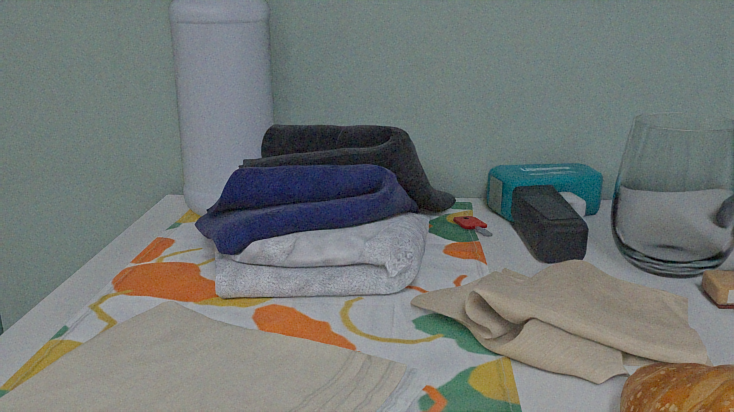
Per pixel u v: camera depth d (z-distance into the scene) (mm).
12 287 781
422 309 470
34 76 710
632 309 453
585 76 674
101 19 689
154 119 715
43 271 773
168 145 722
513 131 694
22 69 709
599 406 364
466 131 697
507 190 632
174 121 714
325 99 697
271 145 591
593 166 699
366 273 486
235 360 392
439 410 360
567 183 634
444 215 658
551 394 375
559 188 634
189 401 353
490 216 657
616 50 666
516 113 689
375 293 489
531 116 689
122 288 507
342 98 696
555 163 700
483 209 677
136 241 601
